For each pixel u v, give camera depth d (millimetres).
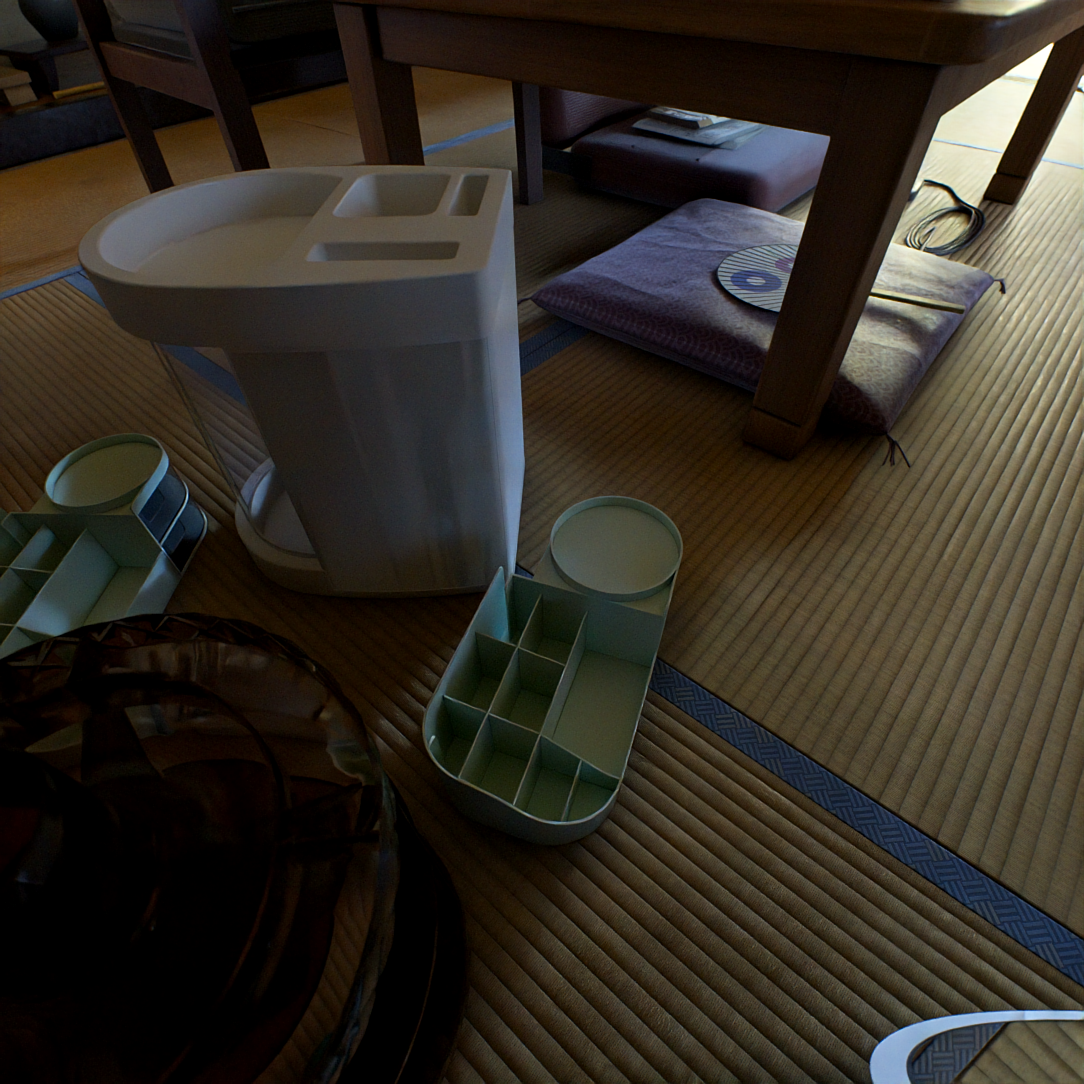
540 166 1343
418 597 635
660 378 894
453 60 753
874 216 541
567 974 415
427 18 741
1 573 575
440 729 476
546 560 535
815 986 406
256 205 546
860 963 413
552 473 761
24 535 612
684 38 569
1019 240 1194
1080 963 407
